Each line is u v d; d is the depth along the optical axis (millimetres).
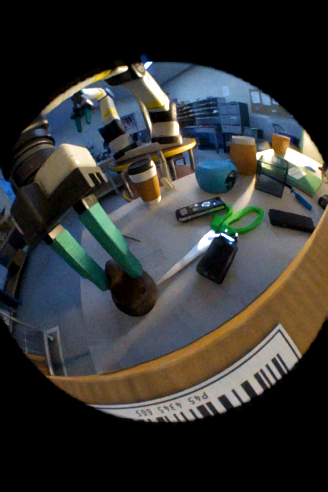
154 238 244
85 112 302
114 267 147
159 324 146
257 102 1225
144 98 288
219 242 169
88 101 279
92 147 4252
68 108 1924
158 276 191
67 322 1005
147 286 169
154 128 503
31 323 1036
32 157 56
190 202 288
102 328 155
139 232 267
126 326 152
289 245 154
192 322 138
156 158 512
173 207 292
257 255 166
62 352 771
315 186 192
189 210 244
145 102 320
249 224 205
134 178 253
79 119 333
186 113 3047
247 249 177
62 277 1457
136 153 589
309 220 149
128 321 156
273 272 141
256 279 145
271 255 157
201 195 296
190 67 1415
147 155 556
